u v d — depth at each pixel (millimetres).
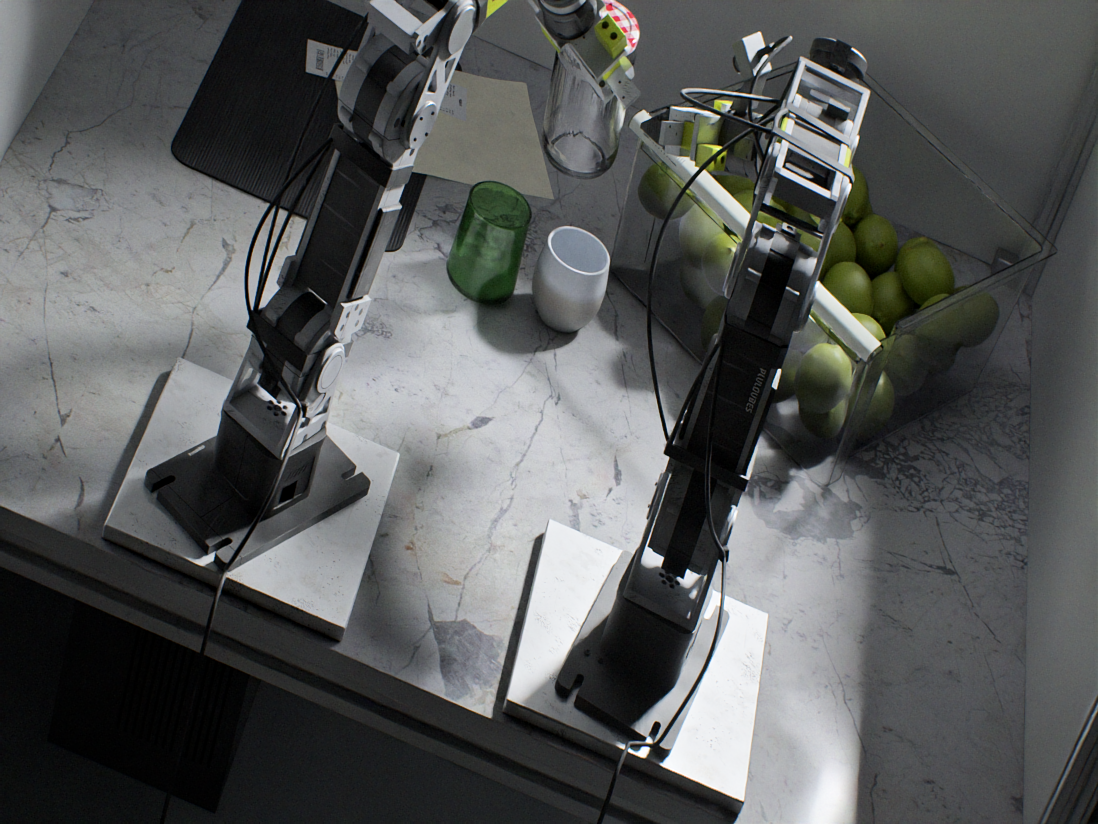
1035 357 3196
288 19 3209
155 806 3172
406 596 2564
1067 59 3193
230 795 3222
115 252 2790
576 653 2545
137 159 2917
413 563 2600
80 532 2480
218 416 2635
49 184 2835
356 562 2550
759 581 2754
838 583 2794
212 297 2790
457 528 2658
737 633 2659
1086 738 2367
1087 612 2604
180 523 2506
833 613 2756
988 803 2626
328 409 2537
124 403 2628
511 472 2747
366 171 2429
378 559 2588
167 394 2633
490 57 3304
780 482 2884
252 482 2517
